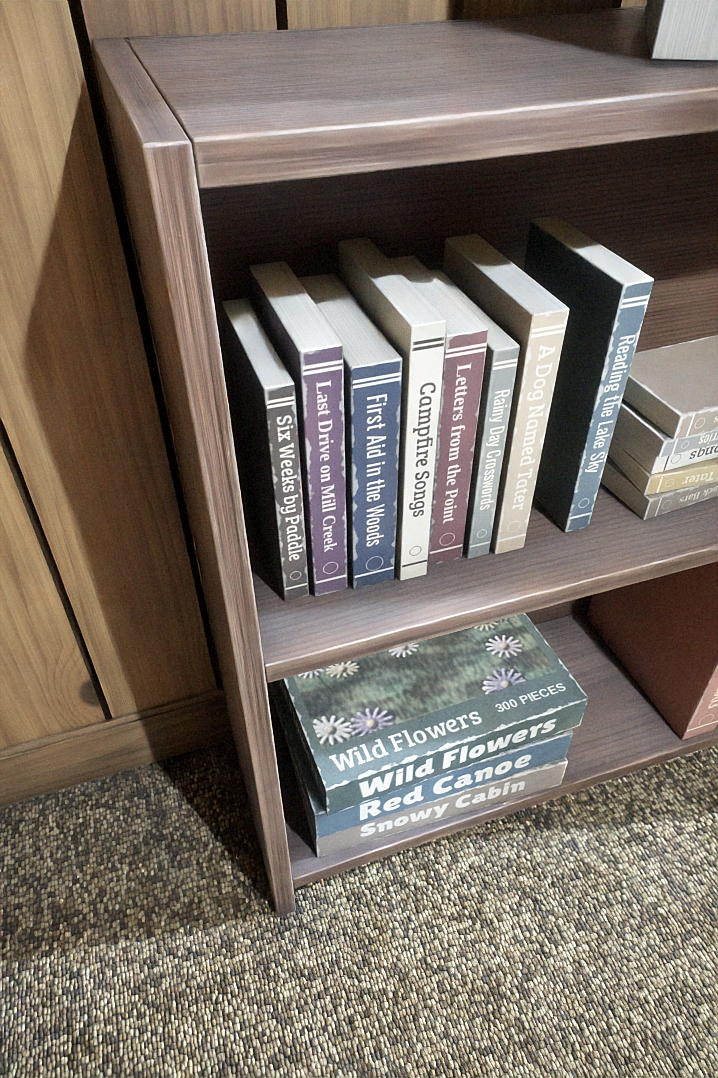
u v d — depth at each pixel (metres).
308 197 0.613
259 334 0.559
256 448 0.596
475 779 0.842
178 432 0.603
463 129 0.380
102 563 0.786
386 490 0.589
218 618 0.659
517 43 0.507
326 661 0.609
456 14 0.587
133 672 0.902
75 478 0.713
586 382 0.619
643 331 0.820
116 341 0.645
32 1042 0.779
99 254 0.597
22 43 0.504
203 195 0.586
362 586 0.649
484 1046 0.775
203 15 0.526
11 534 0.729
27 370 0.636
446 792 0.839
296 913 0.868
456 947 0.842
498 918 0.865
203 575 0.772
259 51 0.487
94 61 0.521
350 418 0.536
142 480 0.739
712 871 0.907
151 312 0.581
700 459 0.706
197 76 0.433
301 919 0.863
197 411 0.425
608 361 0.590
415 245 0.670
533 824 0.948
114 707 0.929
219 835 0.936
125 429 0.699
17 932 0.856
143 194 0.386
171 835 0.937
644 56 0.473
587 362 0.612
